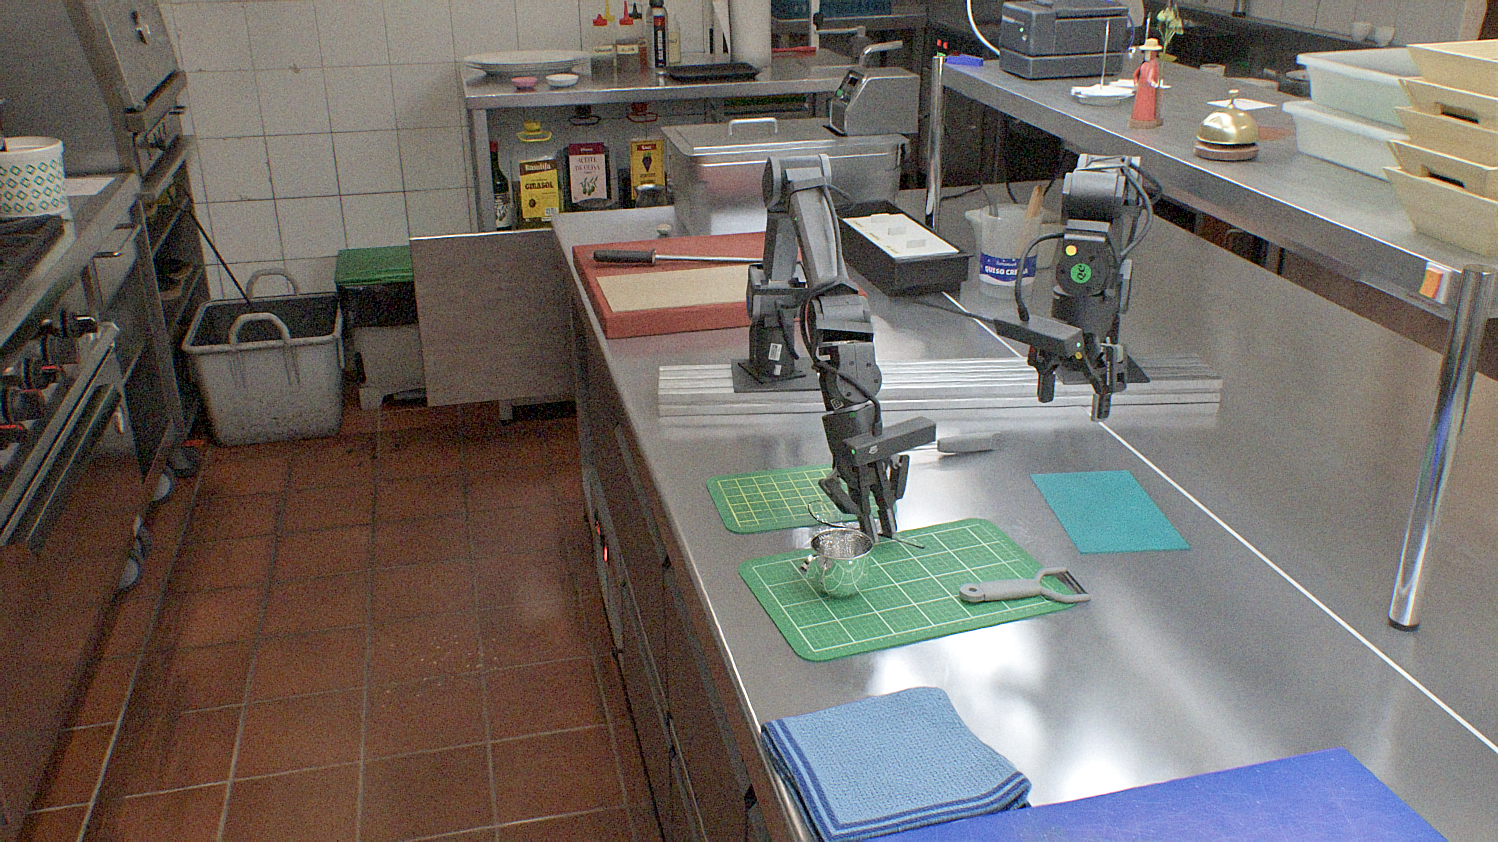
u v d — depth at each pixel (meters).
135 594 3.243
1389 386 2.197
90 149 3.397
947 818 1.210
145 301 3.519
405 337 4.209
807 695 1.421
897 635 1.522
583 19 4.328
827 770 1.274
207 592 3.246
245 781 2.592
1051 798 1.267
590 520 3.334
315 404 4.025
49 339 2.661
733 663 1.478
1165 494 1.846
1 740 2.139
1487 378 2.224
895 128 3.126
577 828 2.454
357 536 3.497
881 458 1.626
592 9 4.322
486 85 3.883
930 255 2.651
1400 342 2.384
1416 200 1.508
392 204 4.417
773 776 1.302
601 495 2.930
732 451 1.991
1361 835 1.147
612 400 2.323
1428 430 1.447
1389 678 1.443
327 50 4.192
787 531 1.758
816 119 3.293
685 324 2.470
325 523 3.566
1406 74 1.729
